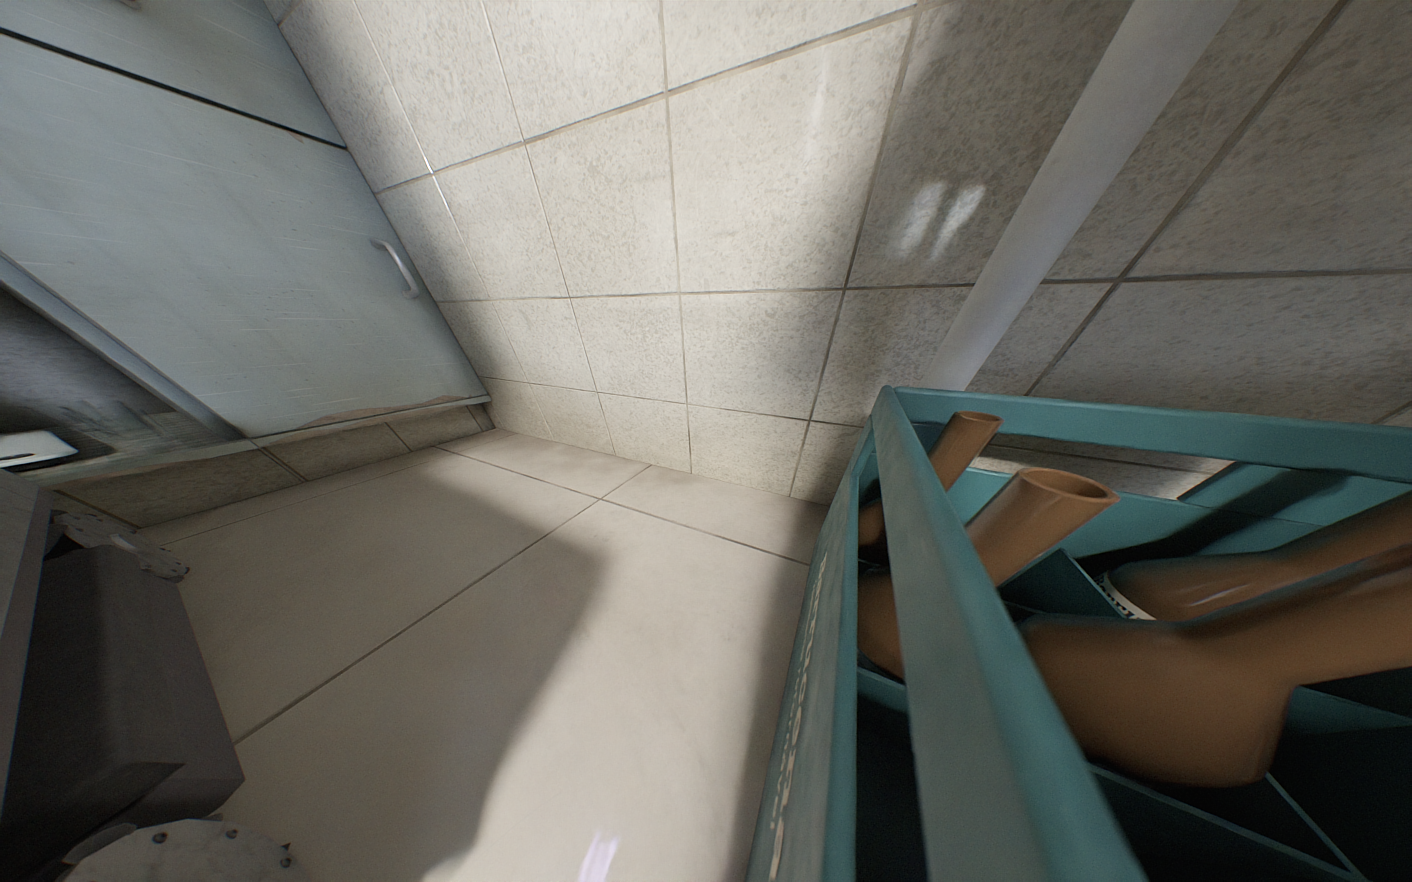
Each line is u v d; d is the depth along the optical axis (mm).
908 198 228
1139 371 233
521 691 225
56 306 300
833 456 398
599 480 526
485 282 469
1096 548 228
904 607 68
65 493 345
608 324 419
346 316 461
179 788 141
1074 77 172
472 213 400
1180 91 162
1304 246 174
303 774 183
